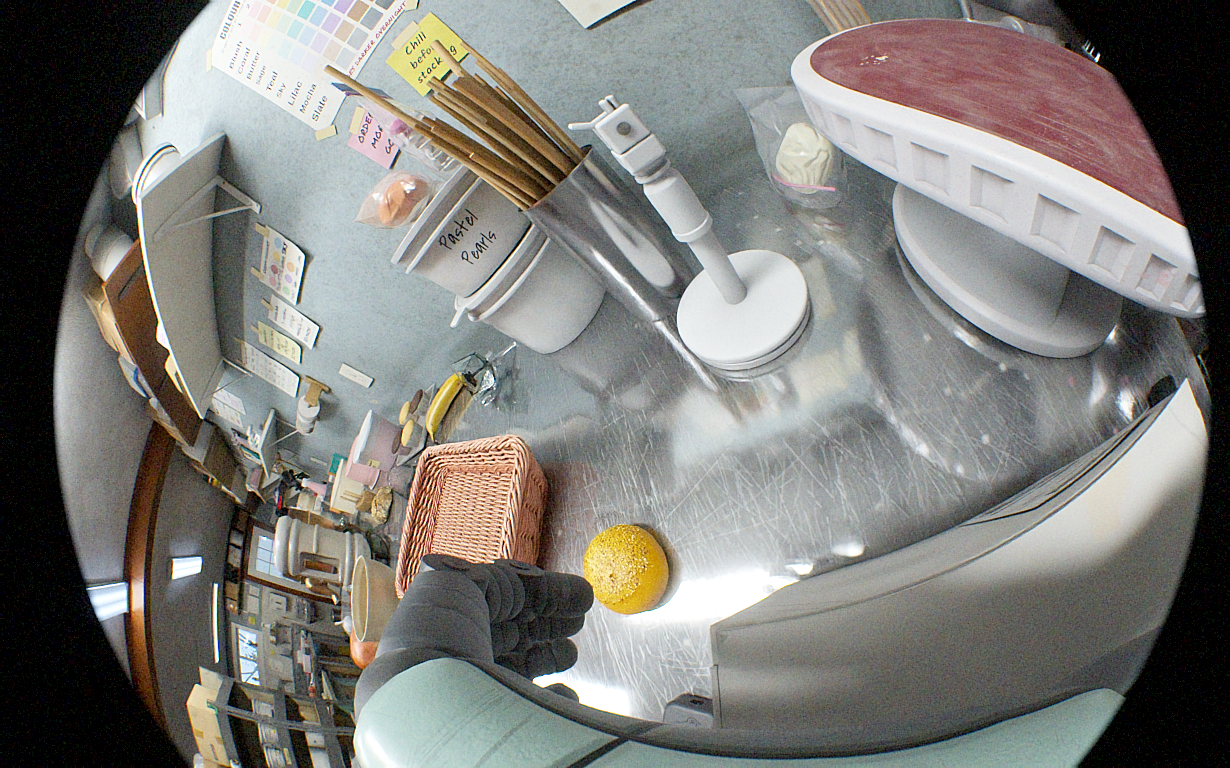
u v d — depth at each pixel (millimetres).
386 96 213
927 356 175
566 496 328
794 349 246
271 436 956
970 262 140
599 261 284
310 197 339
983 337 147
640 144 151
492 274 345
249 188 247
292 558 369
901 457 167
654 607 224
